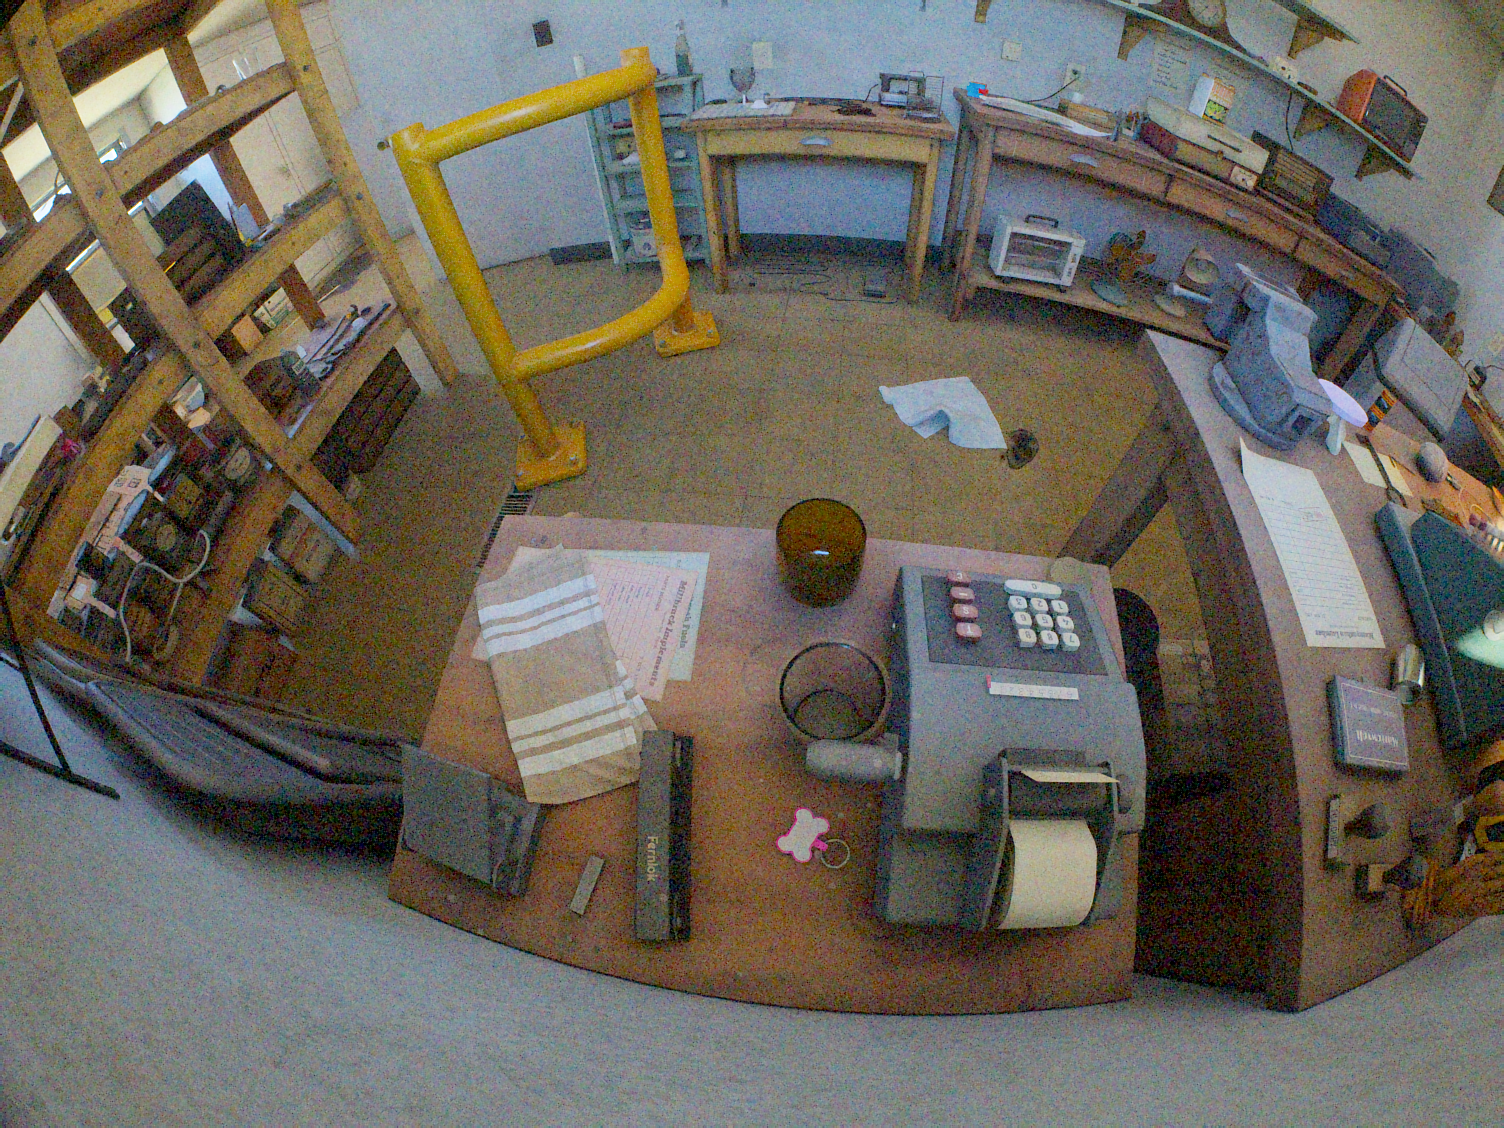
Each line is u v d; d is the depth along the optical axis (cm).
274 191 200.1
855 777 27.7
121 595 77.8
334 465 158.1
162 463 90.9
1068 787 29.0
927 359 174.1
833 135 132.0
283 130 176.7
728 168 171.9
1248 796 34.4
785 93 146.3
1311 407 34.2
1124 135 117.4
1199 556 46.5
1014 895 26.9
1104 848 27.8
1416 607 29.5
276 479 111.4
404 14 94.9
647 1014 29.1
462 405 174.9
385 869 52.4
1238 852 33.8
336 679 124.4
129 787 25.3
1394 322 130.0
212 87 96.8
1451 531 24.6
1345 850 21.6
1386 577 33.0
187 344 67.8
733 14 115.9
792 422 159.8
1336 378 161.8
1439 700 25.2
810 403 163.7
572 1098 15.3
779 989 36.1
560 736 46.1
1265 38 62.9
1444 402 78.0
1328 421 40.4
